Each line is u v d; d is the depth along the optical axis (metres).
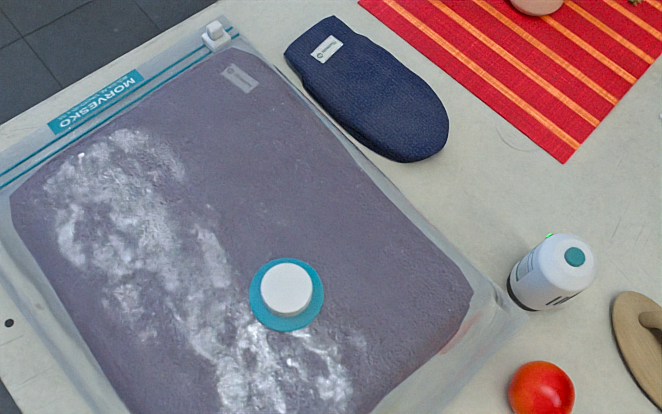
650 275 0.594
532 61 0.690
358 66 0.642
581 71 0.689
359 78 0.636
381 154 0.622
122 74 0.645
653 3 0.741
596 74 0.689
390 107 0.626
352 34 0.664
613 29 0.719
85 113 0.611
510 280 0.560
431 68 0.679
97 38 1.554
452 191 0.616
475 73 0.677
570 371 0.549
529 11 0.701
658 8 0.738
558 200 0.621
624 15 0.729
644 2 0.740
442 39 0.693
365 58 0.647
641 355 0.539
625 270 0.594
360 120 0.618
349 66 0.643
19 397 0.506
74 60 1.522
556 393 0.489
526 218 0.610
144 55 0.657
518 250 0.595
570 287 0.487
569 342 0.560
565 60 0.694
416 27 0.698
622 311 0.559
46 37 1.544
